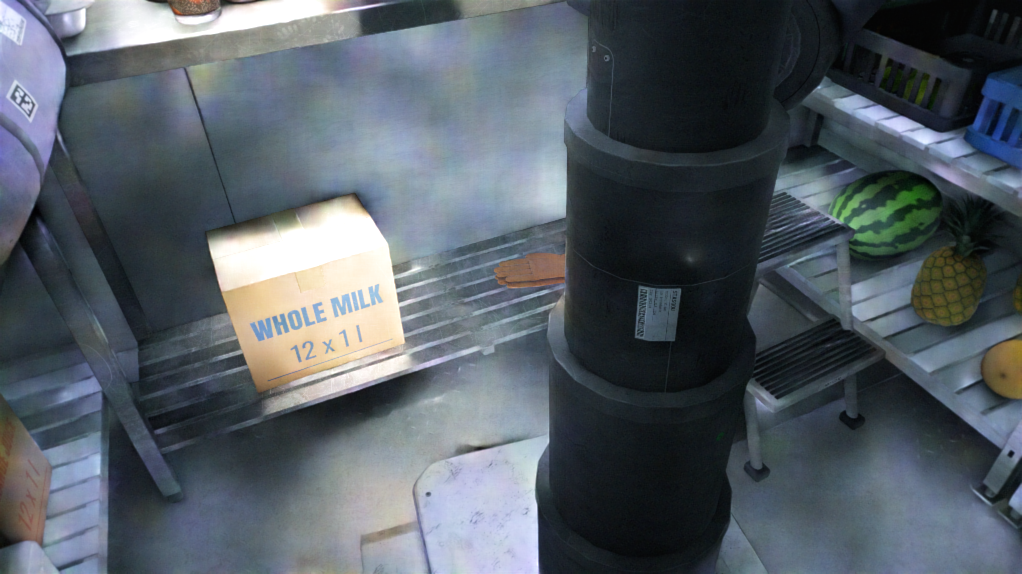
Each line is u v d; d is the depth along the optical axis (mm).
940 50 1502
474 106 1580
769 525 1261
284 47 942
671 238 390
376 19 971
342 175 1541
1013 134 1108
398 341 1444
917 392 1498
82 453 1243
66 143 1281
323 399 1351
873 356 1304
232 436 1467
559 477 573
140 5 996
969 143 1174
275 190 1497
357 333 1384
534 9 1510
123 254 1438
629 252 405
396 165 1582
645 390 465
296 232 1342
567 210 445
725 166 362
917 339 1398
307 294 1282
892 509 1278
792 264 1608
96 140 1299
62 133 1269
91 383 1381
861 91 1343
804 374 1273
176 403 1344
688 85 347
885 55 1273
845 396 1417
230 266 1262
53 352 1465
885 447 1387
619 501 529
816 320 1428
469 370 1596
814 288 1546
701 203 376
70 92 1238
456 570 913
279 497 1344
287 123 1427
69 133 1274
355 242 1309
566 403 509
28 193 429
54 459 1235
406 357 1422
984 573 1177
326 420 1493
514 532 954
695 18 327
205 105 1343
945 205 1736
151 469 1269
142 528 1301
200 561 1244
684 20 329
